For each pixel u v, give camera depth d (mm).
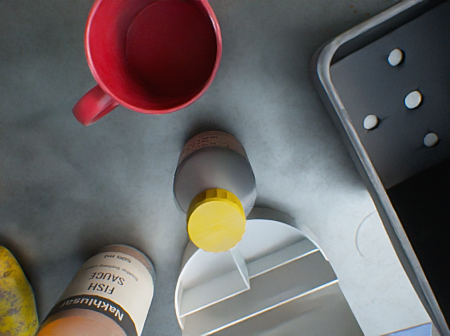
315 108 343
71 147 351
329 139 350
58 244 375
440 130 344
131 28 323
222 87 338
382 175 353
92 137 349
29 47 329
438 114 341
